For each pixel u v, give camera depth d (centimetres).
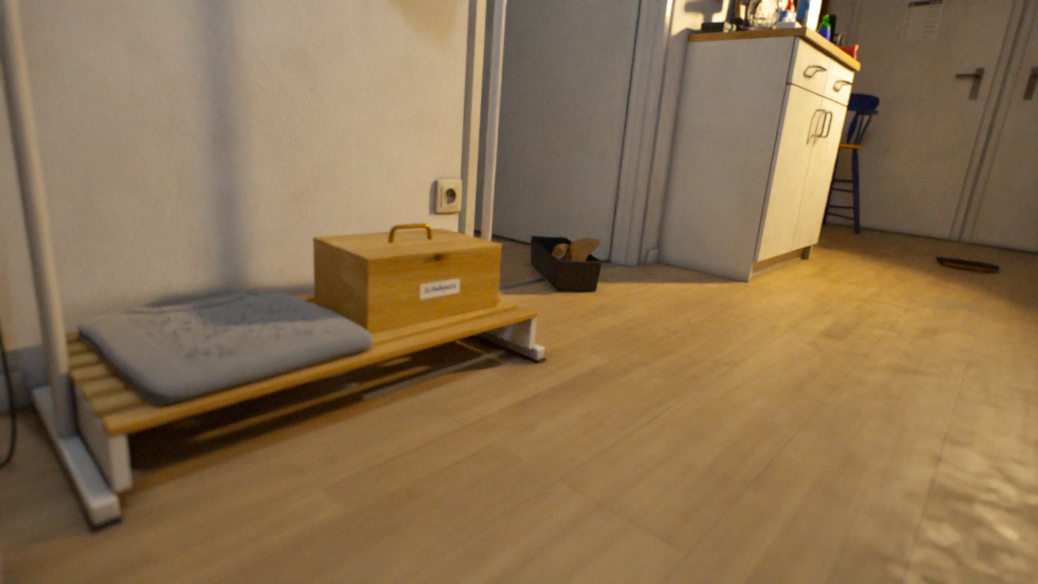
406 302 96.9
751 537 67.5
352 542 61.5
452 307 104.8
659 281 195.0
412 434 84.3
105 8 80.5
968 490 81.2
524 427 89.0
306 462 75.3
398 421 87.7
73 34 78.5
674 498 73.8
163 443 77.0
